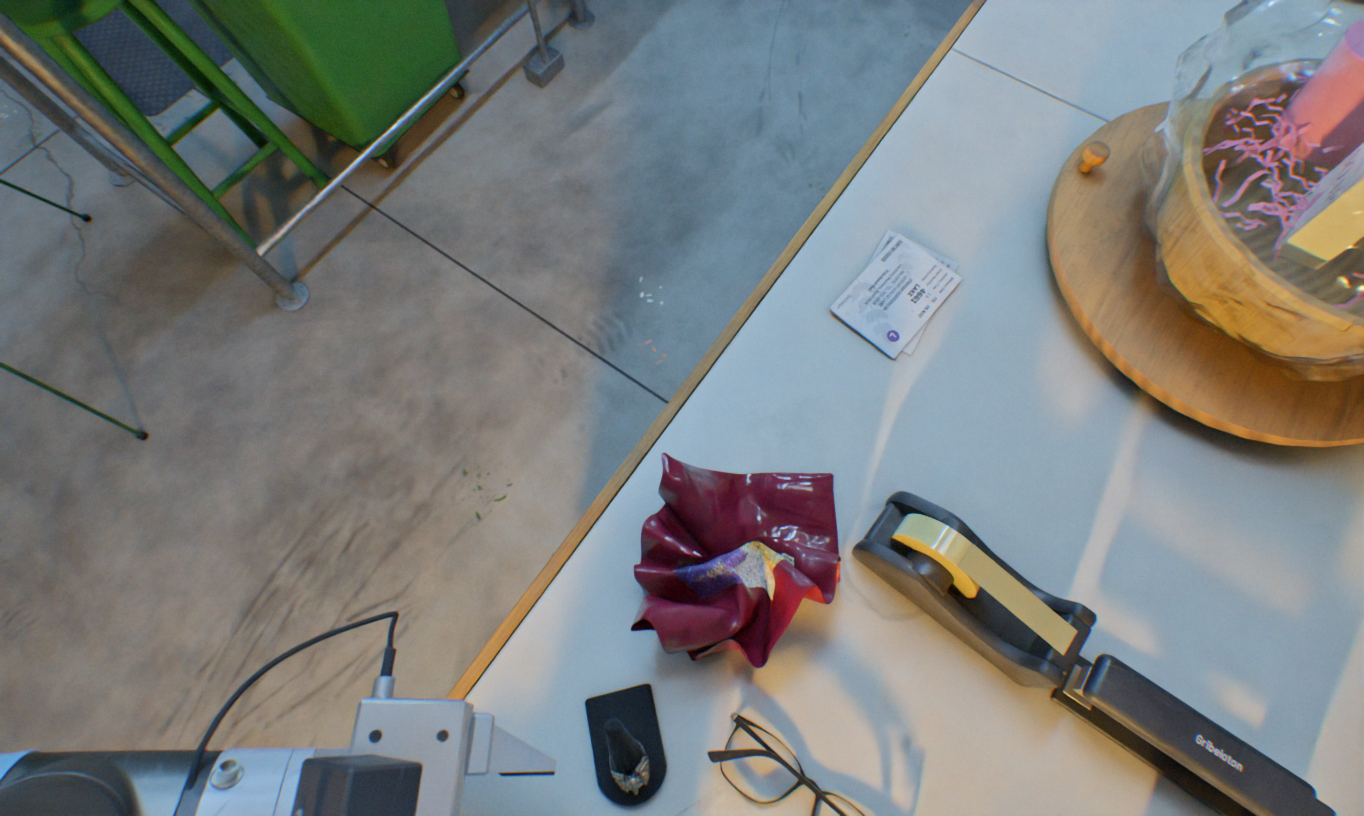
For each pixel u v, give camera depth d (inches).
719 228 66.06
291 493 56.75
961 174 25.29
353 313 63.07
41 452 58.37
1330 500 20.60
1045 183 25.10
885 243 24.09
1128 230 22.92
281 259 65.38
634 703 18.45
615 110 71.79
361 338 62.08
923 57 74.13
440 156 69.80
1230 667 18.89
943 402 21.92
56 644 52.53
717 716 18.59
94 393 60.37
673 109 71.74
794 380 22.26
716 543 19.44
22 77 58.42
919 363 22.44
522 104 72.27
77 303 63.83
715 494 19.83
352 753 13.10
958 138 25.93
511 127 71.11
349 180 68.81
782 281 23.65
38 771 11.21
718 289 63.53
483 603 53.29
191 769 12.08
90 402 60.05
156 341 62.23
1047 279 23.58
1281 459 21.09
